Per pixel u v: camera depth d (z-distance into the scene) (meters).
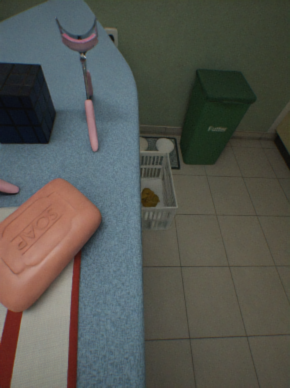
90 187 0.202
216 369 0.828
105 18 0.986
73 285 0.151
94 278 0.156
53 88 0.287
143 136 1.546
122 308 0.147
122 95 0.293
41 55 0.334
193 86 1.278
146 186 1.288
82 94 0.285
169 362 0.826
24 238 0.138
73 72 0.314
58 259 0.138
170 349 0.850
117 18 0.987
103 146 0.234
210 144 1.273
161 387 0.782
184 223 1.177
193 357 0.842
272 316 0.954
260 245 1.146
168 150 1.467
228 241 1.141
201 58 1.146
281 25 1.029
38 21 0.406
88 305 0.146
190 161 1.400
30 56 0.329
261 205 1.299
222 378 0.814
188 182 1.346
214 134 1.204
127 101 0.286
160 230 1.139
